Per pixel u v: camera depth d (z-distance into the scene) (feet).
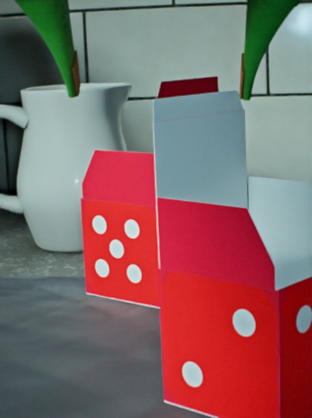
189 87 1.416
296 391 0.966
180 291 1.010
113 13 2.451
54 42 1.147
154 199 1.391
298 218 1.088
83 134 1.775
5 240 1.973
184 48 2.450
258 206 1.125
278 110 2.457
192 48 2.447
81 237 1.814
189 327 1.011
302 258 1.095
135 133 2.518
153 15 2.440
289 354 0.947
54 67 2.504
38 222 1.821
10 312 1.440
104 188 1.451
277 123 2.465
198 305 0.996
